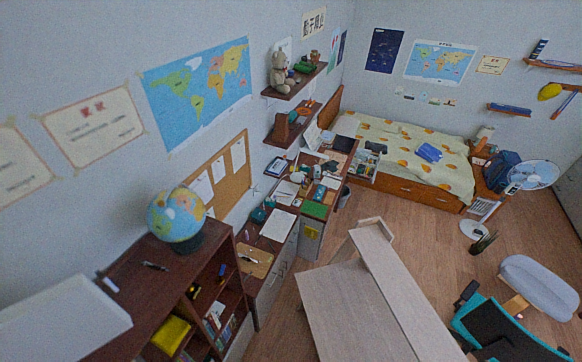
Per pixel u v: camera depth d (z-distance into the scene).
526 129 3.274
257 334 2.062
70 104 0.647
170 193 0.820
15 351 0.544
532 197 3.437
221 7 1.042
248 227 1.948
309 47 2.147
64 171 0.682
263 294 1.732
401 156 3.151
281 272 2.108
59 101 0.624
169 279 0.871
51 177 0.657
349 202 3.251
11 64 0.527
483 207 3.202
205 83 1.089
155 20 0.792
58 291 0.546
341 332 1.429
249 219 2.062
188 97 1.021
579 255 2.746
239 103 1.389
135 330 0.749
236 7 1.128
